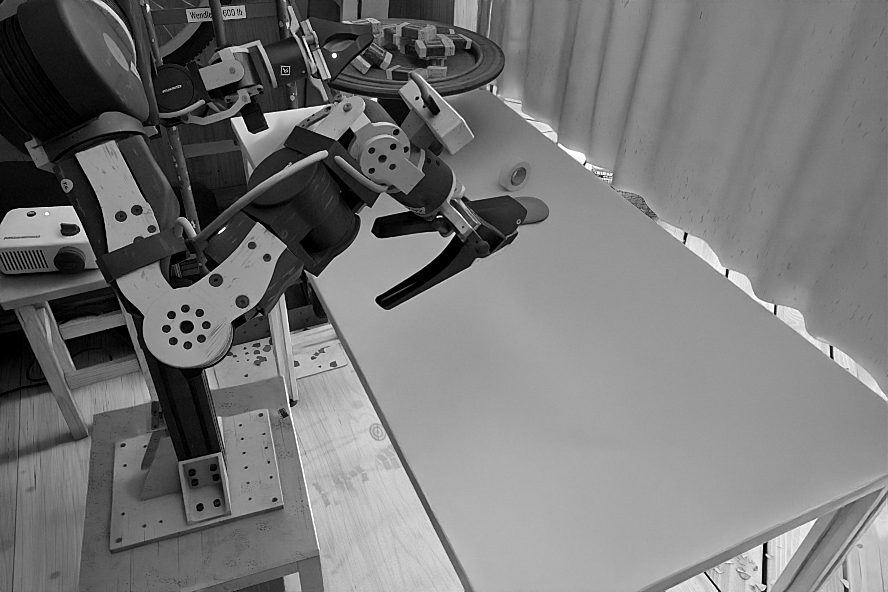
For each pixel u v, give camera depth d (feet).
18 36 1.602
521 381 2.660
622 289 3.149
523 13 4.454
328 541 4.975
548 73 4.343
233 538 3.275
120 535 3.233
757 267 3.164
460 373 2.681
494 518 2.182
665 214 3.596
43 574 4.721
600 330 2.917
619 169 3.812
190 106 2.877
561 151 4.220
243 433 3.724
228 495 3.336
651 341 2.875
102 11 1.845
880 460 2.438
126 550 3.211
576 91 4.038
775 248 2.987
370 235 3.412
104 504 3.395
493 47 3.953
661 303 3.079
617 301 3.078
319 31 3.099
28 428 5.678
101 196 1.638
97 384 6.080
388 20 4.258
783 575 3.180
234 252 1.679
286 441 3.734
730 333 2.937
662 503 2.254
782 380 2.727
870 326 2.736
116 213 1.643
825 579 3.070
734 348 2.863
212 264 1.727
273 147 4.103
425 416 2.501
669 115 3.421
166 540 3.256
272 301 1.722
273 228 1.701
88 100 1.646
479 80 3.556
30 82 1.611
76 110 1.652
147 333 1.608
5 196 6.410
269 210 1.721
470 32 4.142
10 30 1.612
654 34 3.358
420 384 2.625
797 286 3.020
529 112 4.596
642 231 3.542
